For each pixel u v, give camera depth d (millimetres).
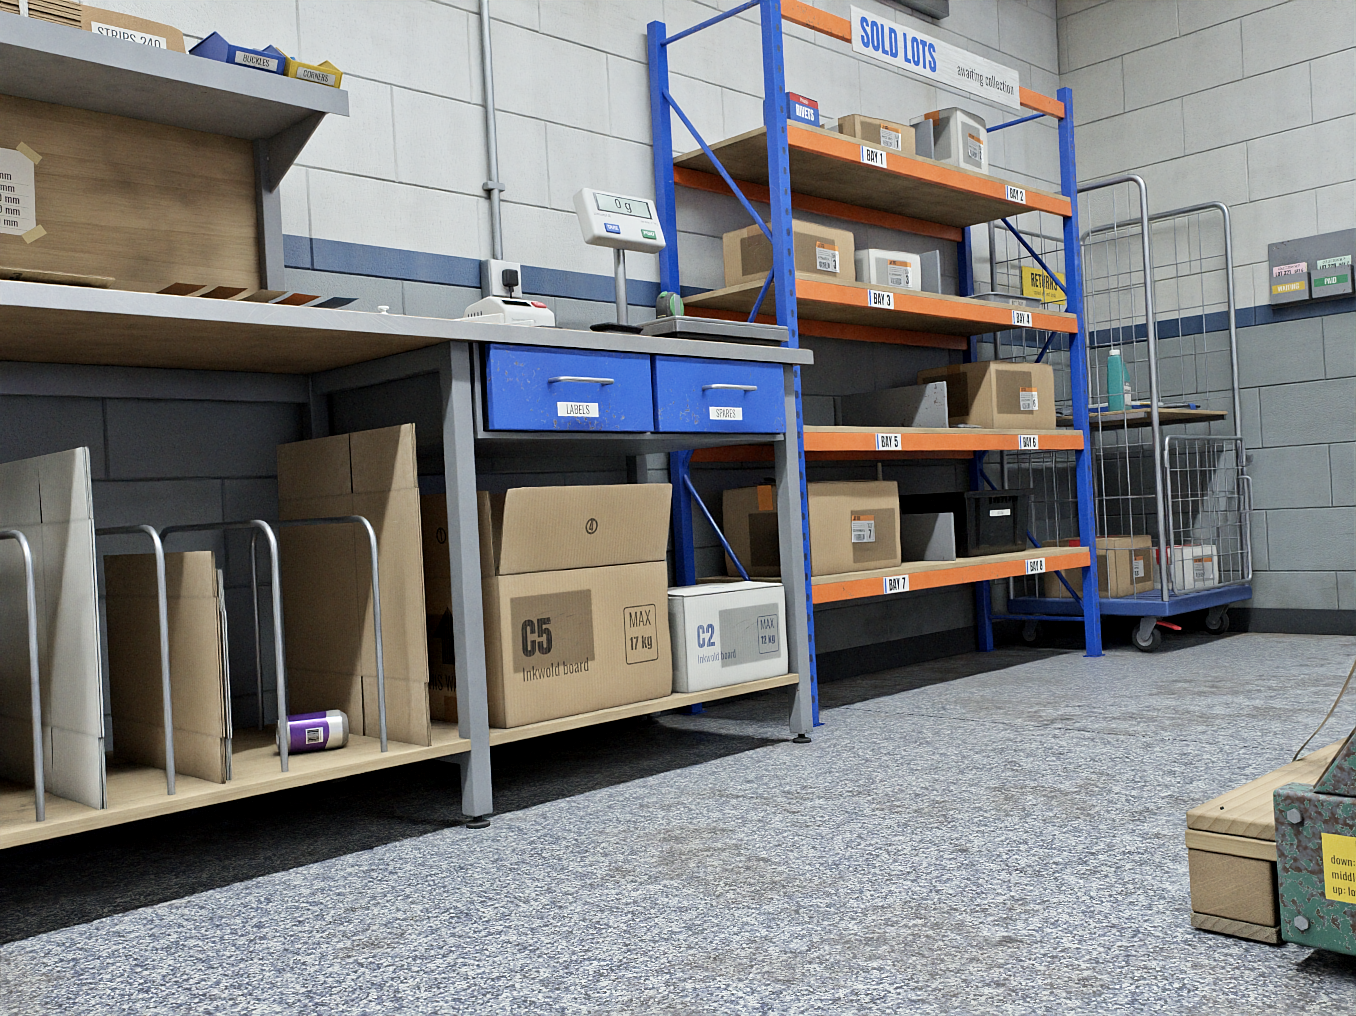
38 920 1831
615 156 3304
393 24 2842
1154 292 4688
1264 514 4497
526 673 2334
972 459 4381
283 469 2495
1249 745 2587
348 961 1577
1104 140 4875
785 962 1488
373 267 2778
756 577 3289
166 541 2433
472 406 2259
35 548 1961
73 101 2276
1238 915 1489
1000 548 3880
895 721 3074
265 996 1475
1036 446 3865
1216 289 4590
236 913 1805
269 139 2530
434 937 1648
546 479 3095
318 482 2397
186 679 2012
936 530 3650
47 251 2261
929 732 2906
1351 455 4289
